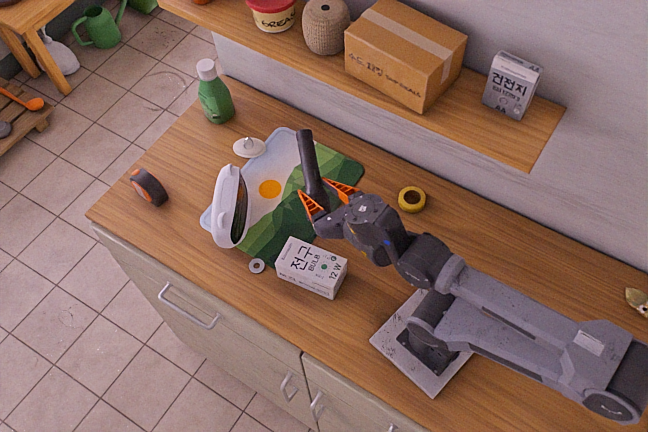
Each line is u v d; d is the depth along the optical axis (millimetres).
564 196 1062
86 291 2047
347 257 1133
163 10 2755
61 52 2490
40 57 2317
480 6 850
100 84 2534
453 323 879
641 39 757
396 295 1090
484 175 1142
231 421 1808
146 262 1169
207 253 1149
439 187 1206
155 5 2724
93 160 2332
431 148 1170
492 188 1160
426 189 1204
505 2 822
